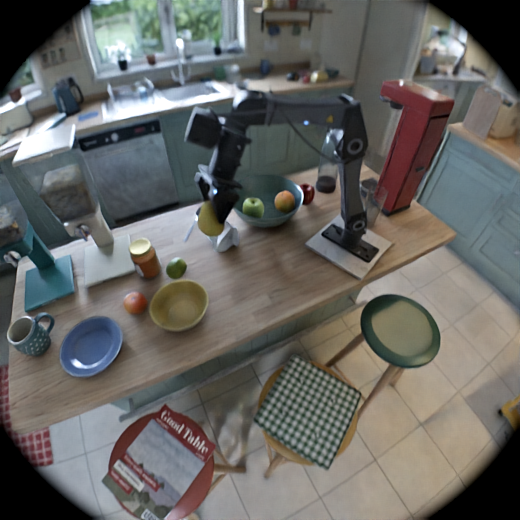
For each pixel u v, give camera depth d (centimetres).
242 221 99.2
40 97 175.9
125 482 65.5
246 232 95.3
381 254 87.1
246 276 82.2
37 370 61.2
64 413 55.1
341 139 57.5
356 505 107.8
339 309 169.0
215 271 83.4
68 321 71.0
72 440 123.1
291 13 218.8
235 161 58.9
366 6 239.0
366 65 277.2
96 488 109.1
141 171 205.0
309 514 106.2
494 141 158.7
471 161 169.8
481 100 151.5
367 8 241.0
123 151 182.8
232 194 60.8
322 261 86.4
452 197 193.6
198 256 87.5
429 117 72.4
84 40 167.6
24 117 167.0
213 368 140.8
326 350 159.8
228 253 88.5
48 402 56.3
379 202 102.6
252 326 71.1
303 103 50.5
